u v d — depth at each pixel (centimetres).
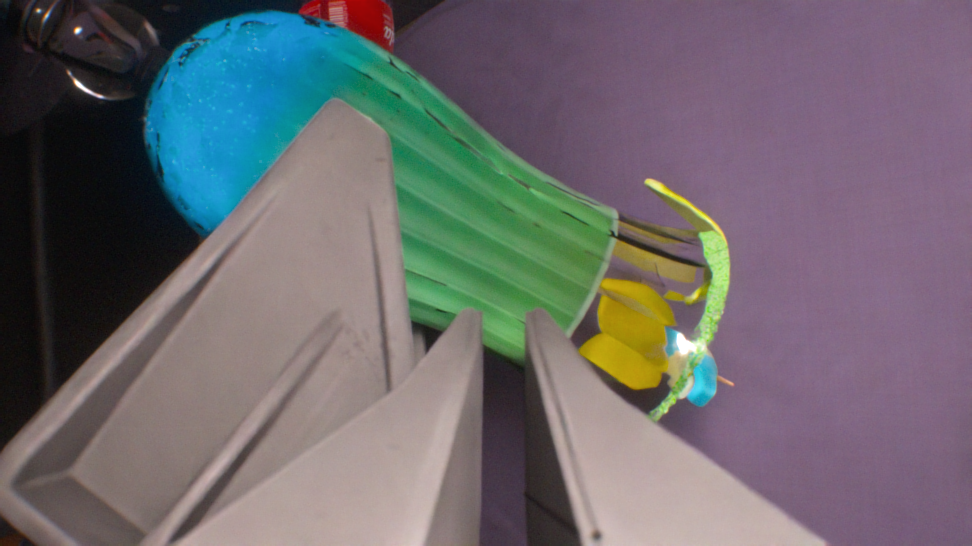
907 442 32.1
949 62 29.4
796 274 36.3
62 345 211.7
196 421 11.2
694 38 40.0
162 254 231.6
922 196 30.9
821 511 35.5
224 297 11.6
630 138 43.4
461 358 8.1
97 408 10.5
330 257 11.8
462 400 7.1
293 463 5.8
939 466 30.8
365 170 12.0
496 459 55.4
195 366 11.4
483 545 56.8
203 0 52.6
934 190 30.5
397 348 11.4
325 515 5.1
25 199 207.9
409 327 11.6
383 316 11.6
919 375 31.5
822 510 35.5
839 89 33.9
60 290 212.4
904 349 32.0
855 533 34.1
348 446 6.1
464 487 7.4
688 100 40.4
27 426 9.6
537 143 49.7
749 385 38.5
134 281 225.8
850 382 34.2
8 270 204.0
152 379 11.3
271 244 11.7
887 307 32.6
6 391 201.5
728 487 5.4
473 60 55.2
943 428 30.6
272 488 5.4
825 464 35.3
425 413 6.7
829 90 34.4
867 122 32.9
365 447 6.1
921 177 30.9
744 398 38.7
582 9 45.4
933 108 30.2
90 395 10.0
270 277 11.6
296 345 11.5
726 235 39.2
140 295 226.6
